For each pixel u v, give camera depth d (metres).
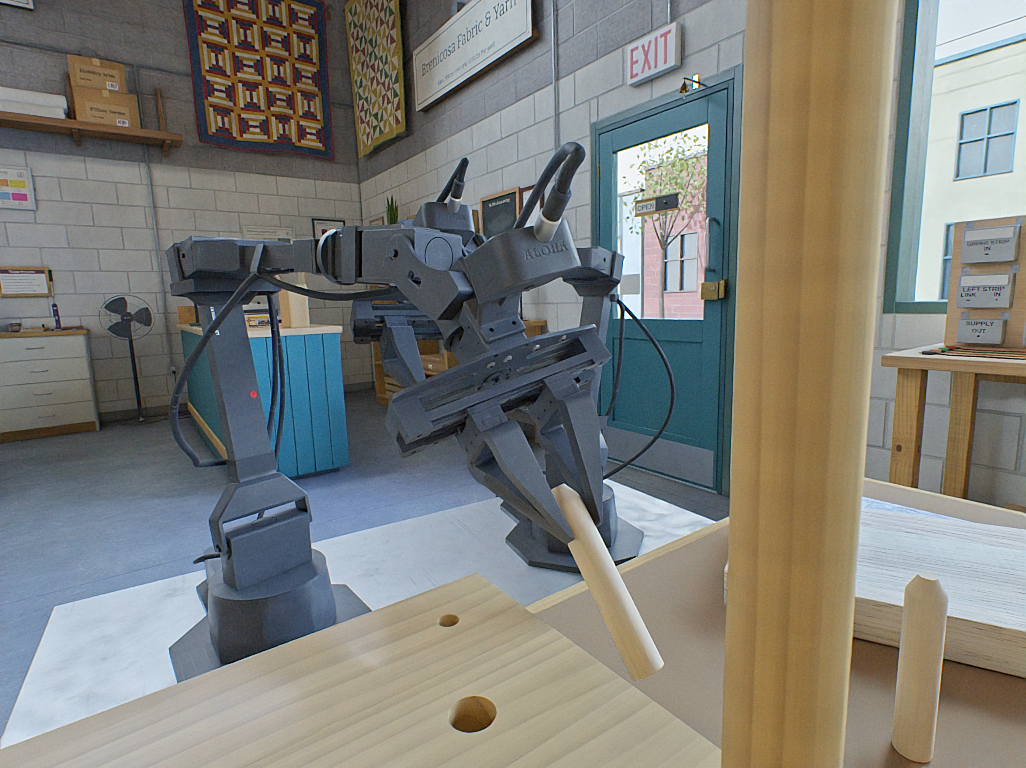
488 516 0.964
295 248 0.449
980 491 1.971
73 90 4.524
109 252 5.061
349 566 0.796
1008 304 1.645
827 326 0.110
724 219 2.673
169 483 3.319
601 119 3.237
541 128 3.675
